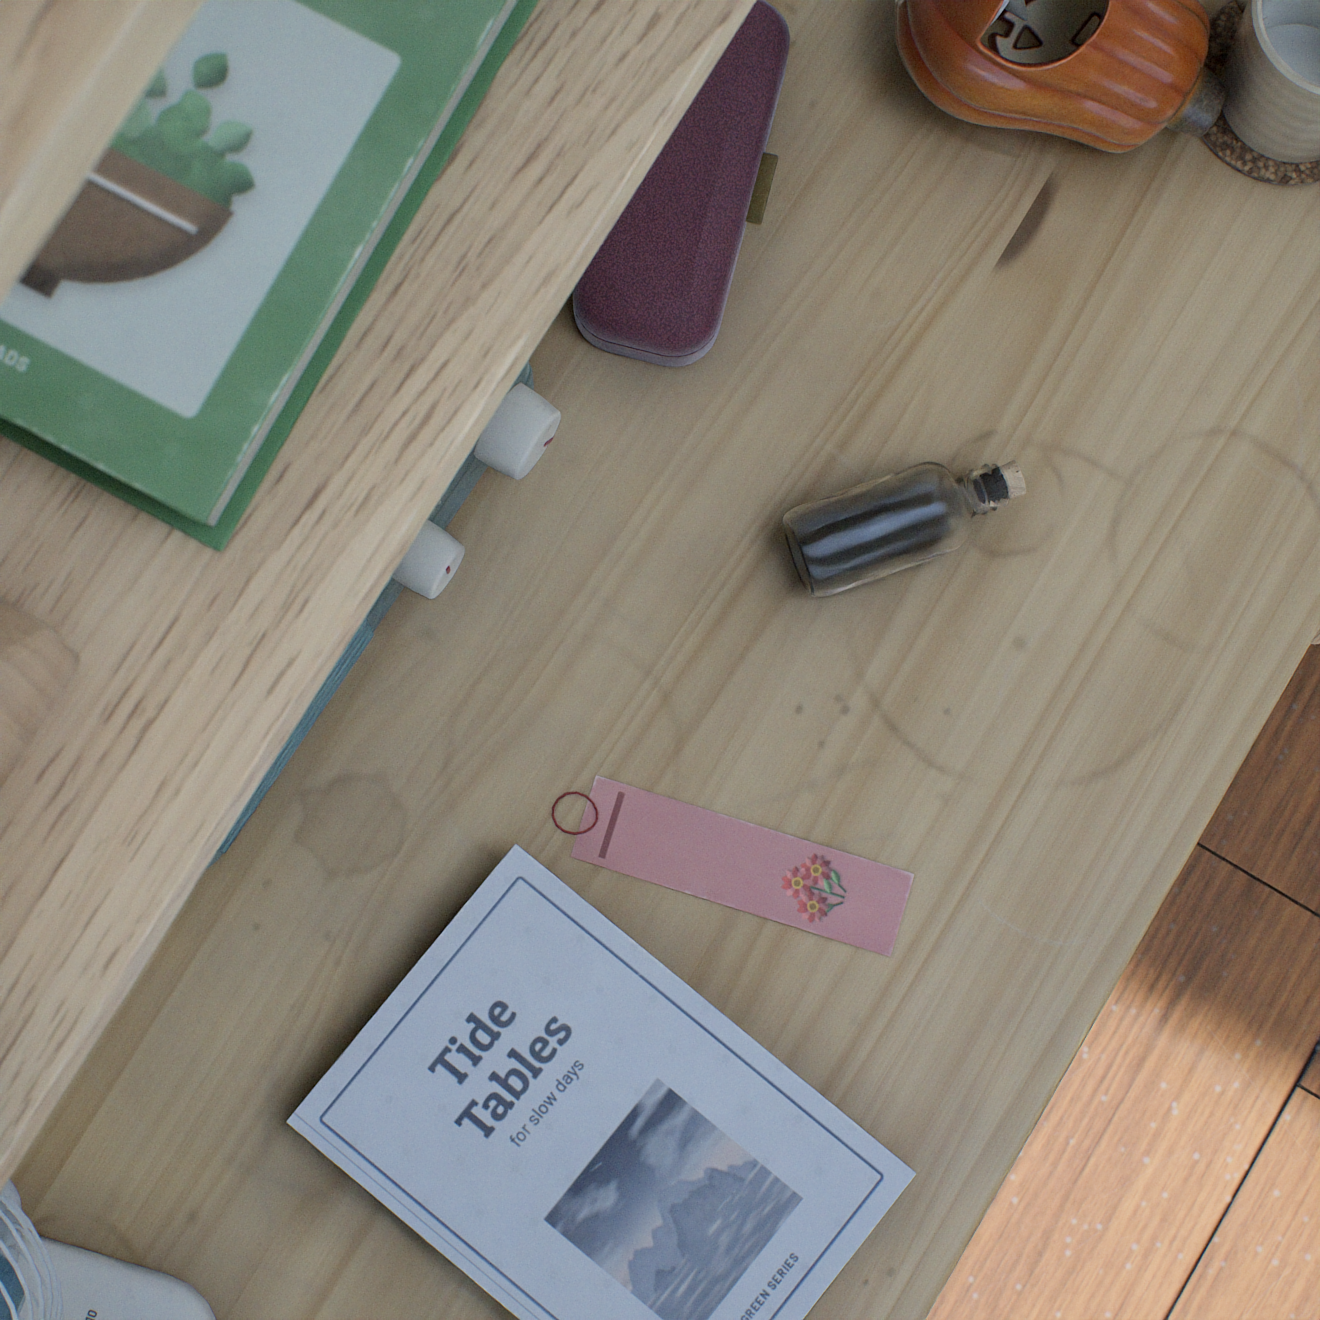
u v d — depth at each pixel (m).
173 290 0.632
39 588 0.650
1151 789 1.209
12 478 0.655
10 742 0.626
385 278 0.665
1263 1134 1.797
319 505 0.655
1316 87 1.163
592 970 1.165
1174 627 1.222
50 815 0.641
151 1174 1.175
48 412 0.627
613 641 1.218
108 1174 1.175
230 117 0.640
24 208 0.346
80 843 0.640
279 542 0.653
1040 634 1.220
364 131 0.639
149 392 0.628
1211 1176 1.792
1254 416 1.239
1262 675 1.218
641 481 1.230
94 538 0.653
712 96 1.220
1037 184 1.257
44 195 0.350
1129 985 1.813
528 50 0.675
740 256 1.249
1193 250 1.252
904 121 1.261
